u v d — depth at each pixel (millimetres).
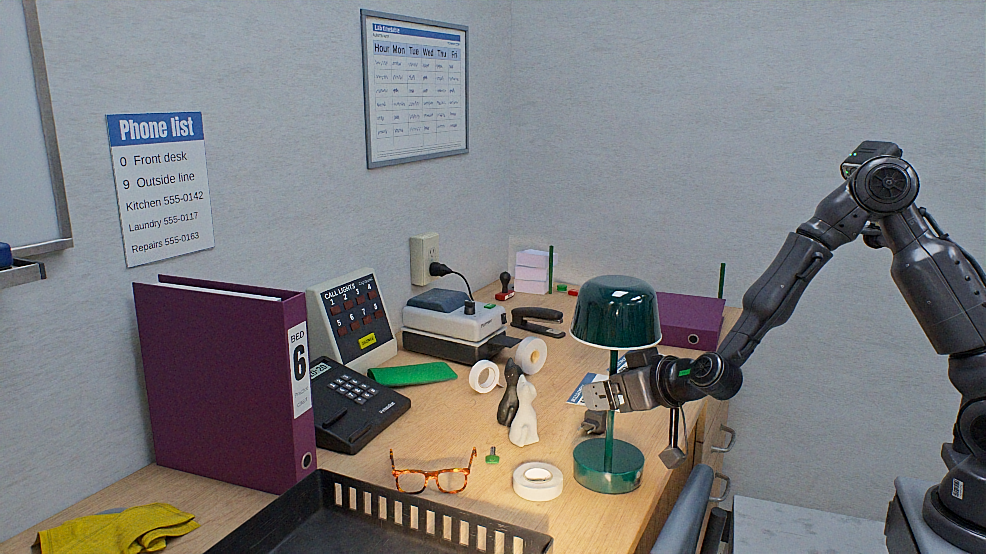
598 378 1373
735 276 1855
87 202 932
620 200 1956
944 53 1531
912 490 889
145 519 889
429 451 1099
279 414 940
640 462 1002
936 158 1583
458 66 1748
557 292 1961
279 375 923
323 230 1369
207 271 1126
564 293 1951
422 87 1614
